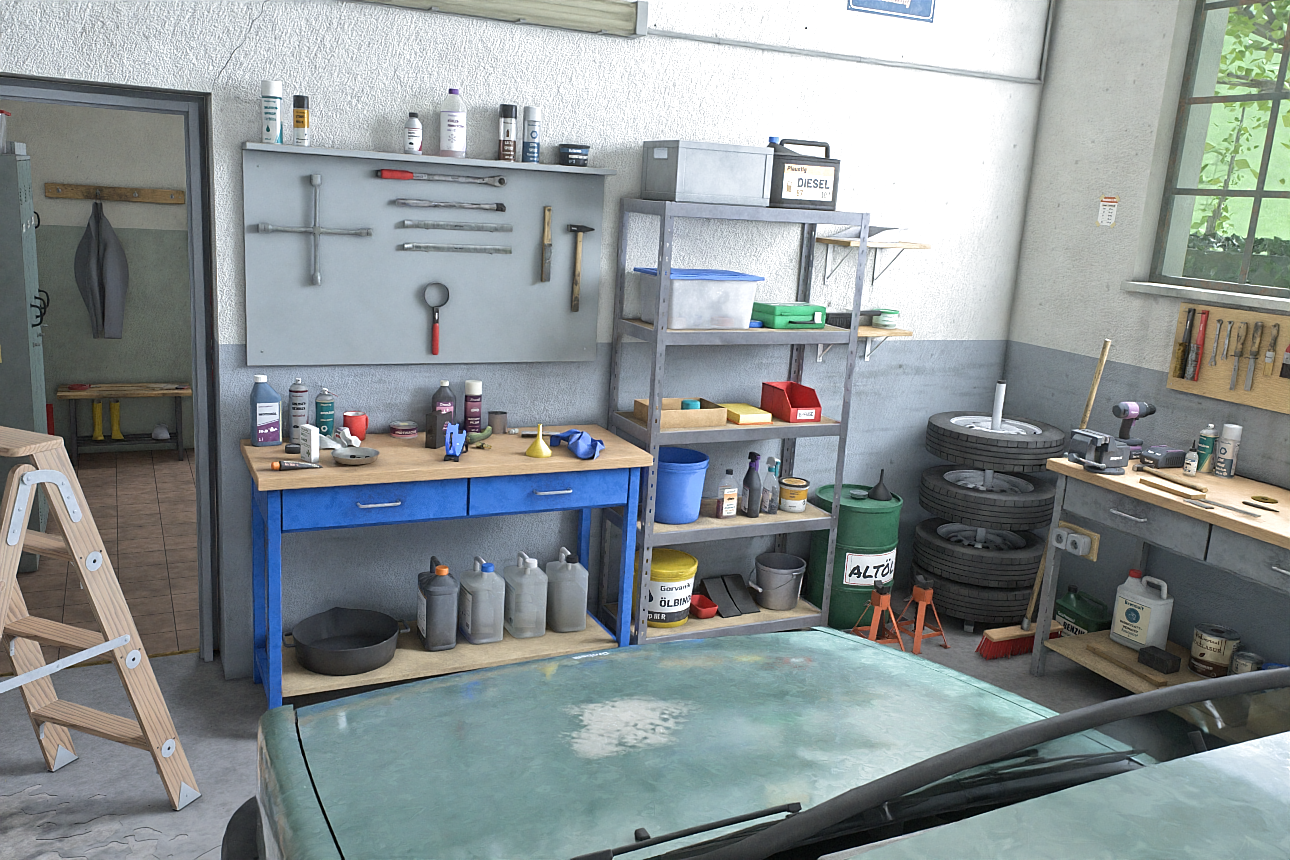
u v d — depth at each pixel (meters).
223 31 3.461
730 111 4.298
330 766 1.927
